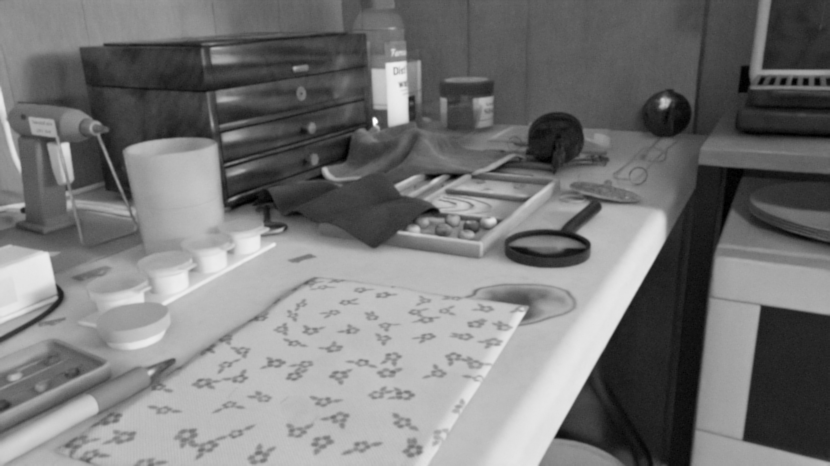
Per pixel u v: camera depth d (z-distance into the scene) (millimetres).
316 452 304
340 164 804
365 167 783
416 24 1140
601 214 626
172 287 475
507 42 1075
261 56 672
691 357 665
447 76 1141
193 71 619
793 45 695
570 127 757
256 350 396
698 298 645
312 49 736
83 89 783
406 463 294
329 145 784
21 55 717
